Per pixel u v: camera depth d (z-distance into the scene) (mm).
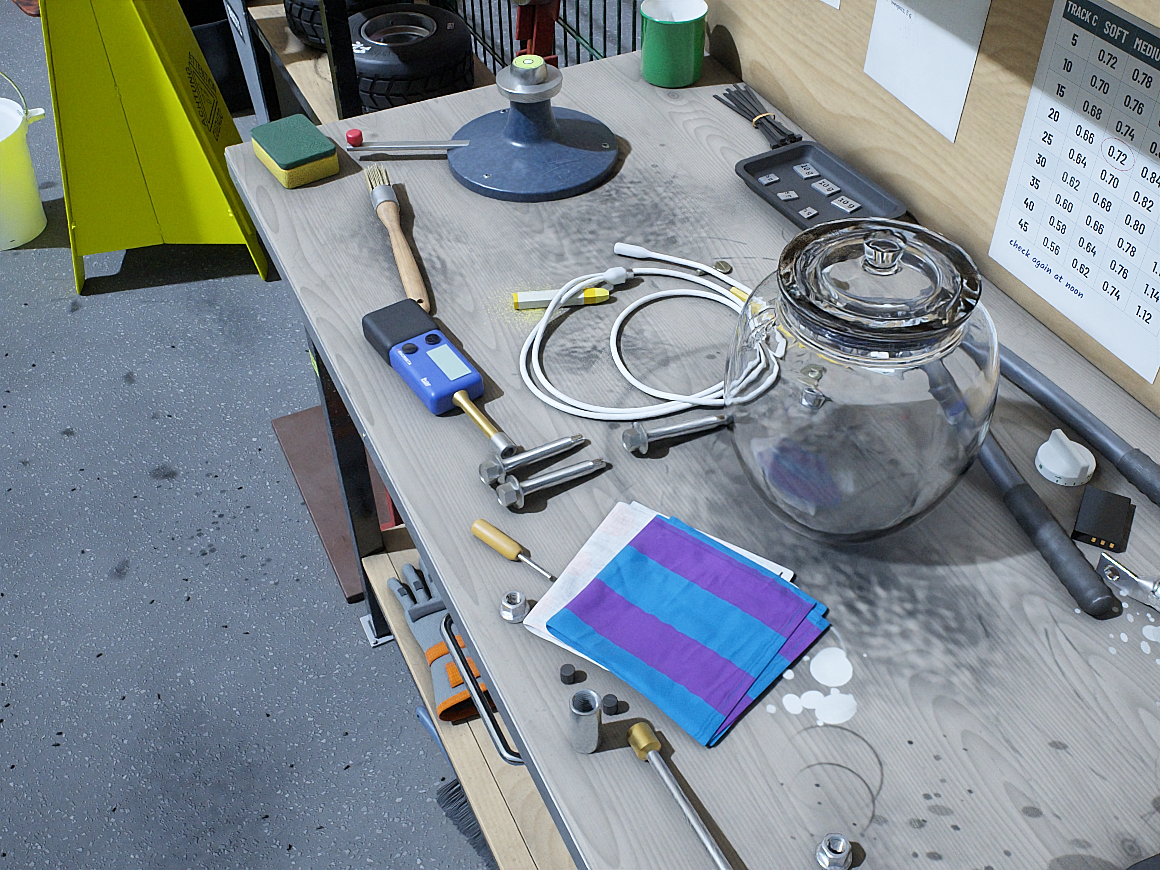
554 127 1306
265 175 1320
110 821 1699
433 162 1334
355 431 1627
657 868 731
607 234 1227
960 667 834
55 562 2052
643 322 1120
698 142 1357
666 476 973
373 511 1738
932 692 819
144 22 2232
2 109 2715
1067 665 834
